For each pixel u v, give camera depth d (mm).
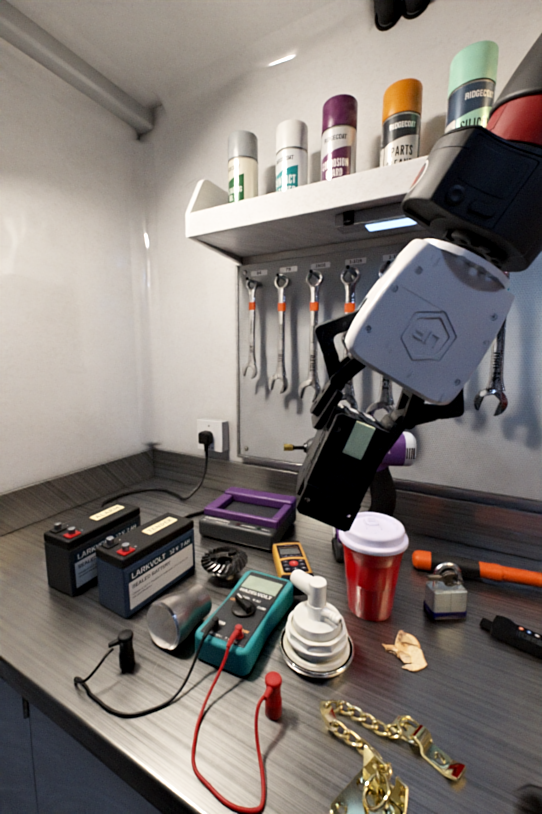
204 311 1001
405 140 615
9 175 760
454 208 249
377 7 673
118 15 731
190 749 358
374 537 498
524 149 231
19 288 790
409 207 289
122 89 916
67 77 824
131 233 1034
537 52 233
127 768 353
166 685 425
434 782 331
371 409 744
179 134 970
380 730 375
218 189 816
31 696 436
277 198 645
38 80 796
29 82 782
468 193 245
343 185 587
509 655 467
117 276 1005
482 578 625
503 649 476
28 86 782
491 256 267
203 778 331
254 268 889
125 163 1002
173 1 702
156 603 479
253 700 407
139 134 1033
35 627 516
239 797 320
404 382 289
